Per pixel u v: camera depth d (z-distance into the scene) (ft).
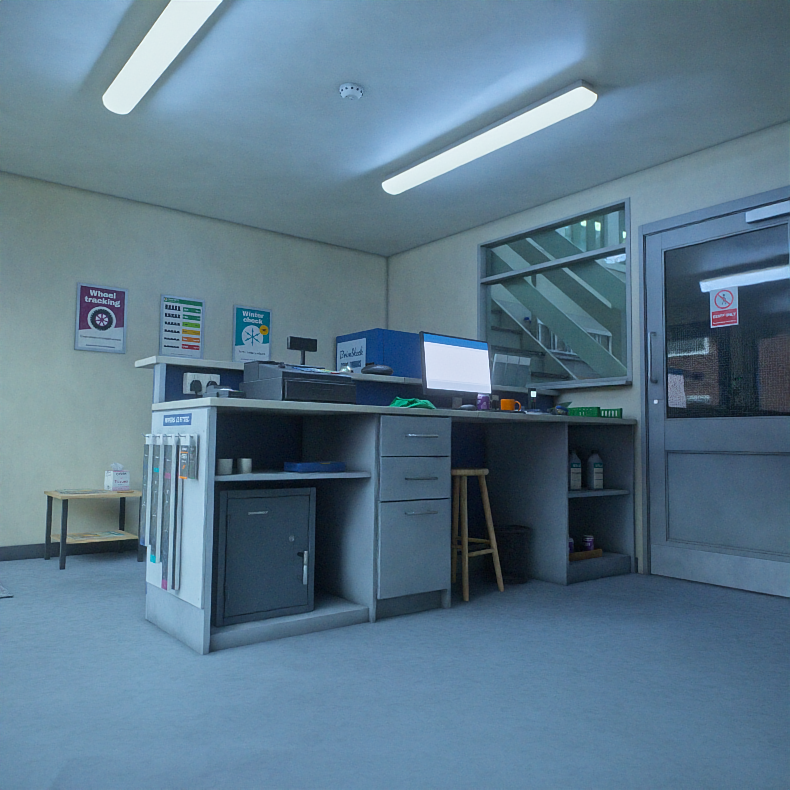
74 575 12.228
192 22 8.293
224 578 8.367
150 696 6.514
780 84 10.220
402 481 9.617
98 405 14.834
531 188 14.498
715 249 12.311
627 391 13.483
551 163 13.194
